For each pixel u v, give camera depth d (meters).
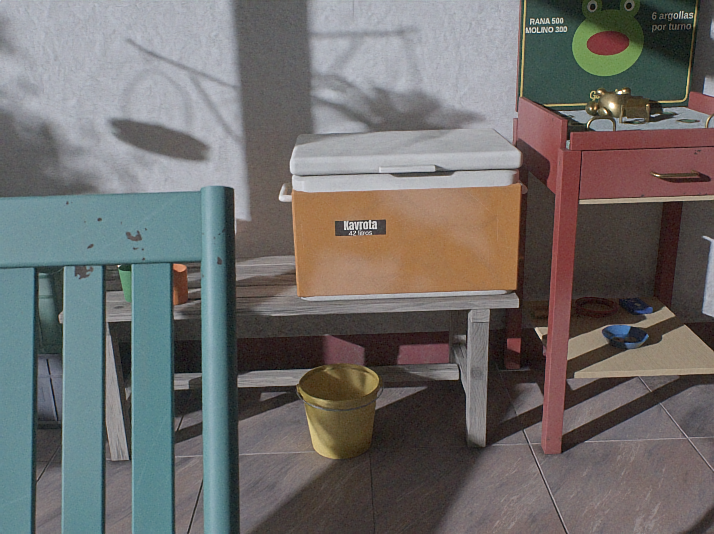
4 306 0.740
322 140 2.117
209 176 2.423
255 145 2.394
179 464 2.116
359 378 2.224
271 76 2.326
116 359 2.054
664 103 2.339
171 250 0.740
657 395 2.402
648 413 2.302
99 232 0.742
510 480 2.004
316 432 2.109
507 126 2.392
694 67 2.345
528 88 2.315
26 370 0.734
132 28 2.271
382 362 2.652
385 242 1.966
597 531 1.805
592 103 2.212
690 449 2.116
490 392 2.450
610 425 2.245
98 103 2.341
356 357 2.643
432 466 2.073
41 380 2.257
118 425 2.104
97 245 0.740
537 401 2.389
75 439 0.727
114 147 2.386
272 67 2.317
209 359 0.723
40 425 2.306
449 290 2.014
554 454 2.111
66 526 0.717
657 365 2.080
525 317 2.608
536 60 2.288
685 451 2.107
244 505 1.936
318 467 2.084
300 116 2.367
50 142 2.377
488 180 1.920
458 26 2.290
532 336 2.632
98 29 2.270
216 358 0.722
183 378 2.277
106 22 2.264
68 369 0.734
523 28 2.257
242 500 1.955
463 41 2.304
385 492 1.970
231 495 0.712
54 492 2.010
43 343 2.216
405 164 1.899
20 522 0.717
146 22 2.266
